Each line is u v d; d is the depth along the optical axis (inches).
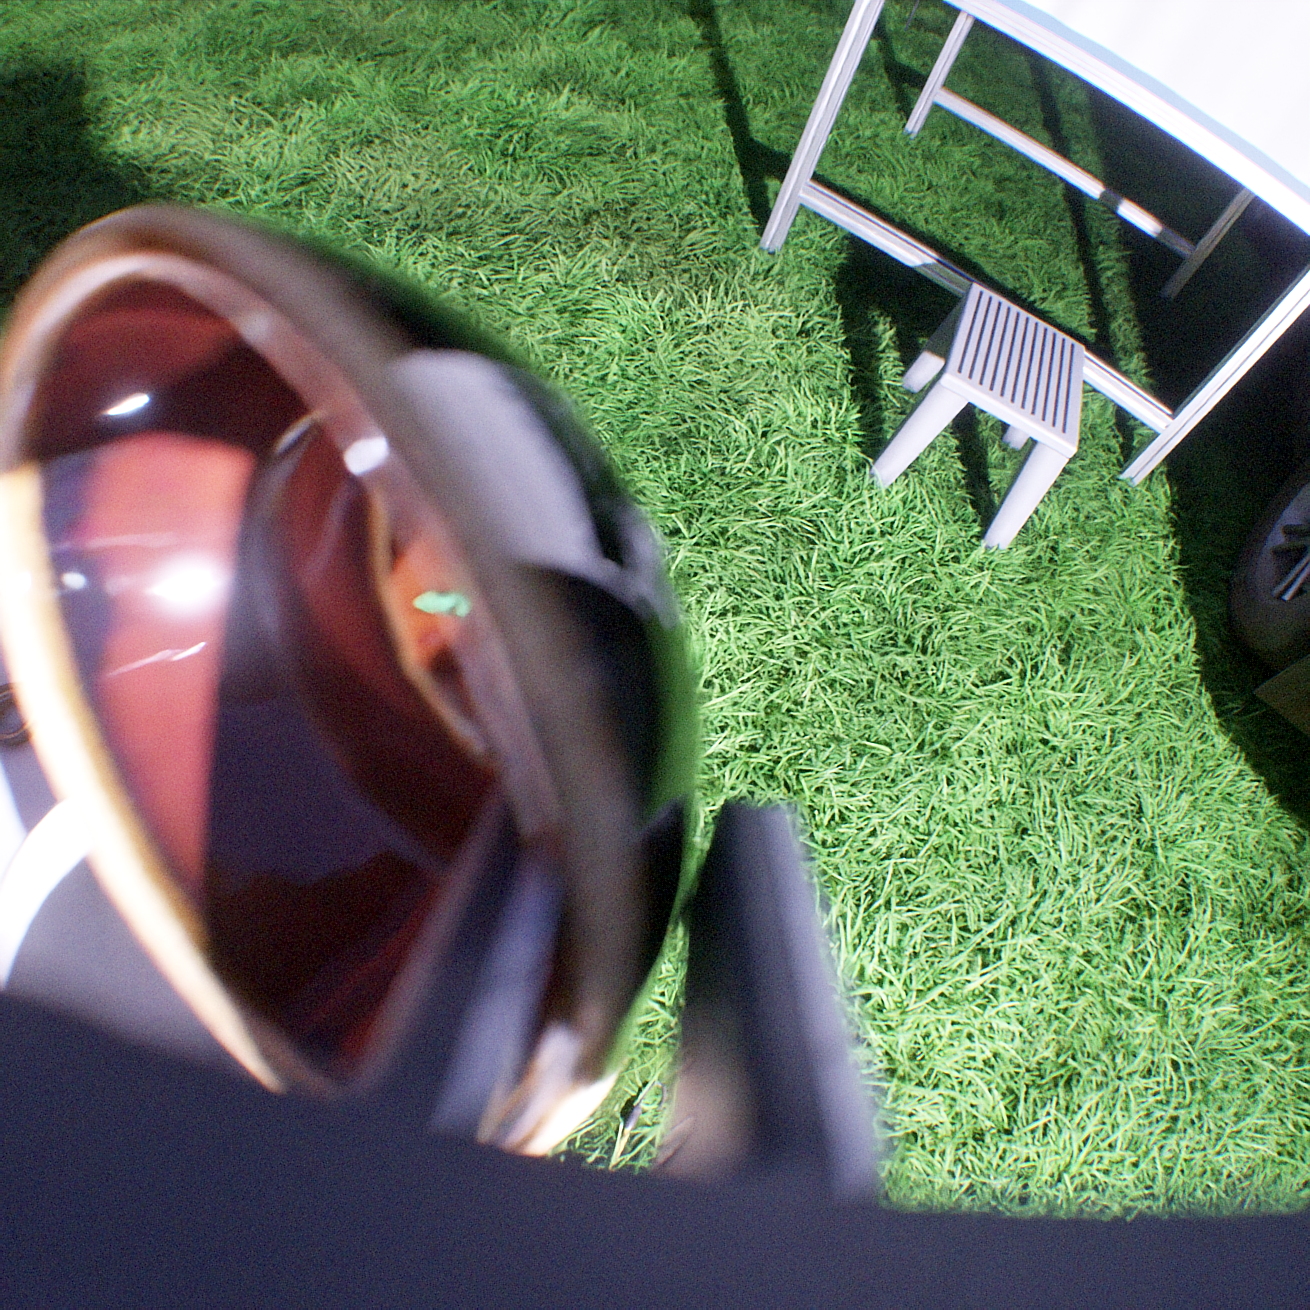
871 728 51.35
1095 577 64.20
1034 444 57.06
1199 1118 44.06
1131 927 49.32
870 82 108.99
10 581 4.81
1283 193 49.39
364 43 82.82
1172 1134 42.25
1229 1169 41.93
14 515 4.61
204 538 5.64
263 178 65.37
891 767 50.68
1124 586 64.80
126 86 68.49
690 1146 2.55
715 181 80.84
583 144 79.41
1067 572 63.76
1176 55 46.72
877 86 108.73
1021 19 51.16
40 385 3.95
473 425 2.55
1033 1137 41.16
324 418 5.14
